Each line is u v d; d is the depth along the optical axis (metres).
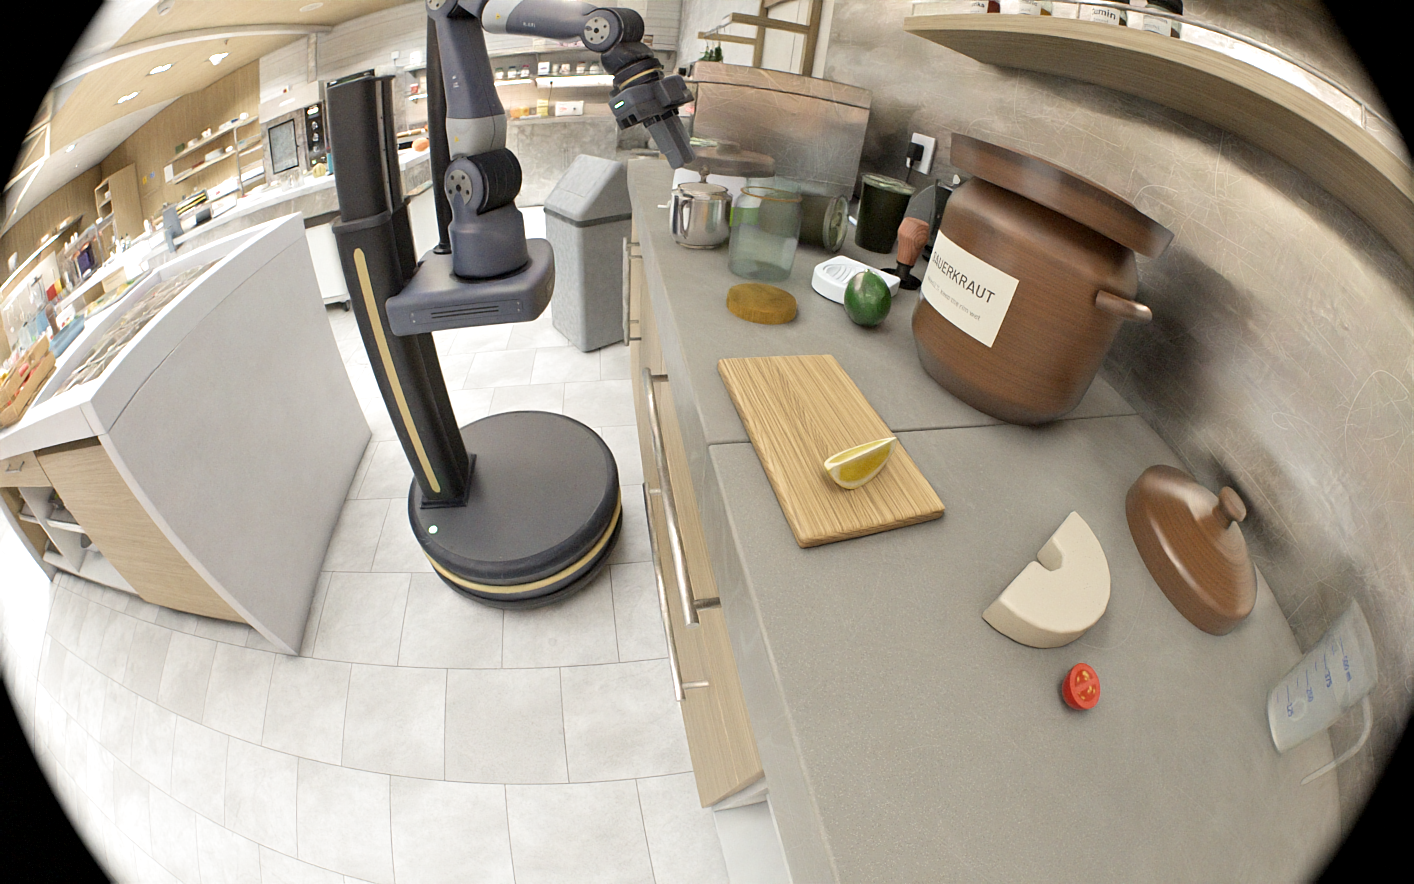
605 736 0.912
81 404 0.238
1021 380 0.347
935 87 0.725
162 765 0.360
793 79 0.799
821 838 0.148
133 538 0.478
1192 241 0.325
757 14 1.595
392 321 0.693
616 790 0.817
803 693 0.201
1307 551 0.186
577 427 1.314
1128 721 0.173
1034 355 0.330
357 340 2.031
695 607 0.361
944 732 0.184
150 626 0.656
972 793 0.158
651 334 0.890
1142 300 0.425
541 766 0.830
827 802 0.160
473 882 0.577
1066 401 0.352
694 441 0.379
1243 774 0.106
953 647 0.222
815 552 0.267
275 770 0.590
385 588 1.088
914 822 0.150
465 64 0.510
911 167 0.846
